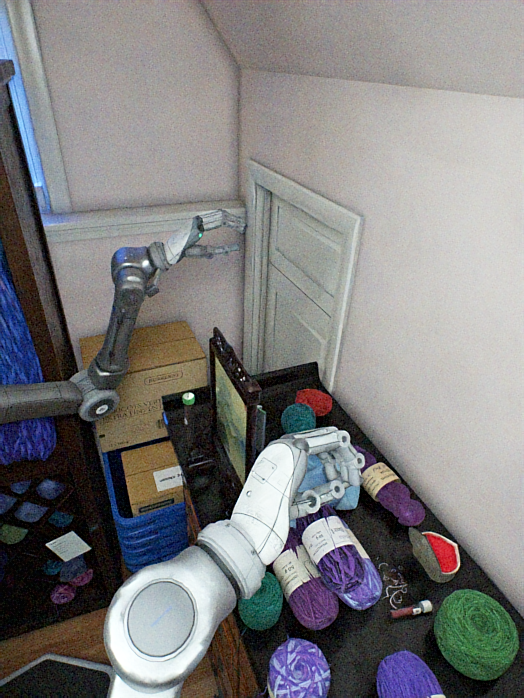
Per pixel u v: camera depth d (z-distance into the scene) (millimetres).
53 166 1359
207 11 1299
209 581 325
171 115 1424
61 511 1354
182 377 1512
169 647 292
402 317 923
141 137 1424
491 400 752
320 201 1100
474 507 837
